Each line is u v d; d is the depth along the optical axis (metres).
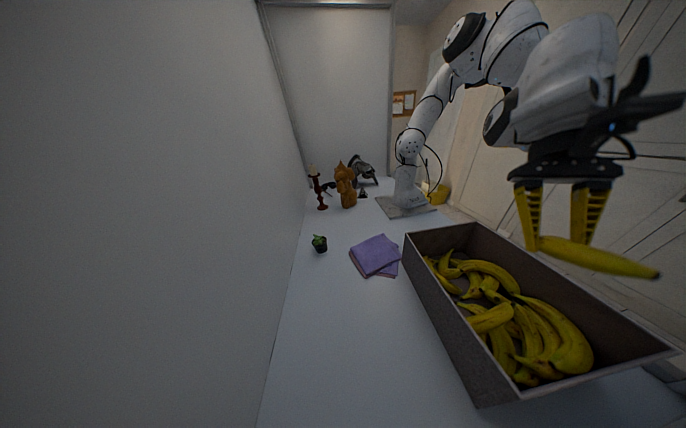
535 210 0.214
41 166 0.115
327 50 0.913
